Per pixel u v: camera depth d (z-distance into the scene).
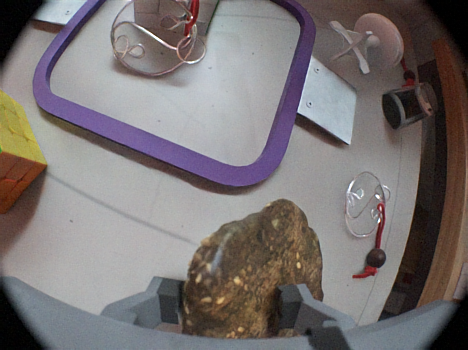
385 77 0.220
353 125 0.190
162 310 0.087
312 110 0.165
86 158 0.123
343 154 0.182
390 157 0.206
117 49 0.119
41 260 0.105
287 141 0.155
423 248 0.252
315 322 0.079
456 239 0.179
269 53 0.168
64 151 0.118
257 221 0.105
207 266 0.084
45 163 0.109
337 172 0.179
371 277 0.188
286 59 0.173
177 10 0.121
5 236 0.095
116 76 0.131
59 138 0.117
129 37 0.135
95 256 0.120
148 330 0.054
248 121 0.157
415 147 0.228
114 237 0.125
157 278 0.098
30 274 0.100
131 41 0.135
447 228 0.200
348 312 0.177
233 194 0.150
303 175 0.168
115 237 0.125
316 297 0.138
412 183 0.219
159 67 0.141
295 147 0.167
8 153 0.066
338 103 0.174
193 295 0.083
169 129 0.141
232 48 0.158
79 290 0.113
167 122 0.141
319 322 0.078
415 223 0.843
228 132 0.152
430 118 0.573
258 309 0.099
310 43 0.172
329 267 0.171
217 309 0.081
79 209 0.119
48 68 0.108
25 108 0.107
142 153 0.132
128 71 0.134
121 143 0.123
